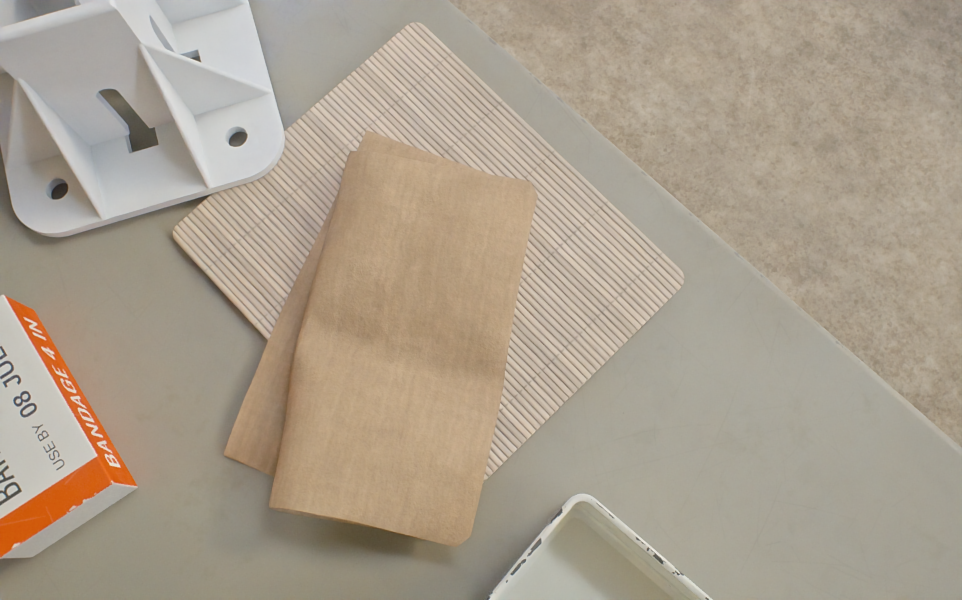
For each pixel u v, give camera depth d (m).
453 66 0.509
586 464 0.466
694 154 1.471
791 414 0.472
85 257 0.490
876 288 1.422
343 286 0.465
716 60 1.506
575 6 1.527
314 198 0.492
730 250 0.491
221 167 0.489
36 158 0.490
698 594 0.405
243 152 0.491
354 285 0.465
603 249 0.486
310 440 0.442
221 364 0.477
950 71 1.501
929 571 0.455
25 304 0.484
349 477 0.435
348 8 0.522
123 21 0.411
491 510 0.461
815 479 0.465
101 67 0.436
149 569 0.455
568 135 0.505
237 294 0.481
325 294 0.466
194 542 0.458
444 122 0.502
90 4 0.401
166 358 0.478
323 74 0.513
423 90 0.506
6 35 0.399
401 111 0.503
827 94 1.493
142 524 0.460
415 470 0.440
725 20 1.522
